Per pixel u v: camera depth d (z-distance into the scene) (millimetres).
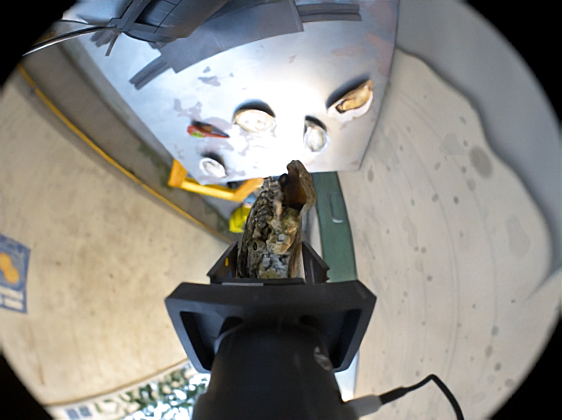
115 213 969
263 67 191
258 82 219
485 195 82
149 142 1239
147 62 137
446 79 74
